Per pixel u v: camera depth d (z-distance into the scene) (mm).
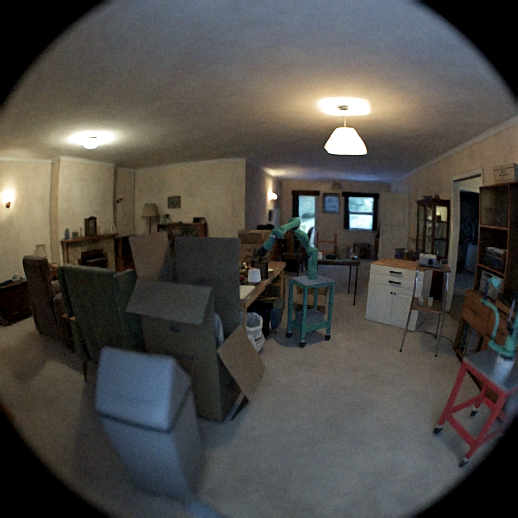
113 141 3375
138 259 1668
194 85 1971
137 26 972
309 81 1912
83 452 1082
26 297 2891
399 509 756
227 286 1974
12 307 2594
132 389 897
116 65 1370
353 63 1504
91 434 1277
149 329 1665
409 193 5867
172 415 893
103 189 4776
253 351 1951
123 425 847
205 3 882
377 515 762
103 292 1621
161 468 885
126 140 3446
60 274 1714
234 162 5476
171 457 863
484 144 2168
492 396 1291
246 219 5720
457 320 3205
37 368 1828
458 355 2223
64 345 2420
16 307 2674
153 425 833
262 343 2742
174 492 923
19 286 2760
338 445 1401
